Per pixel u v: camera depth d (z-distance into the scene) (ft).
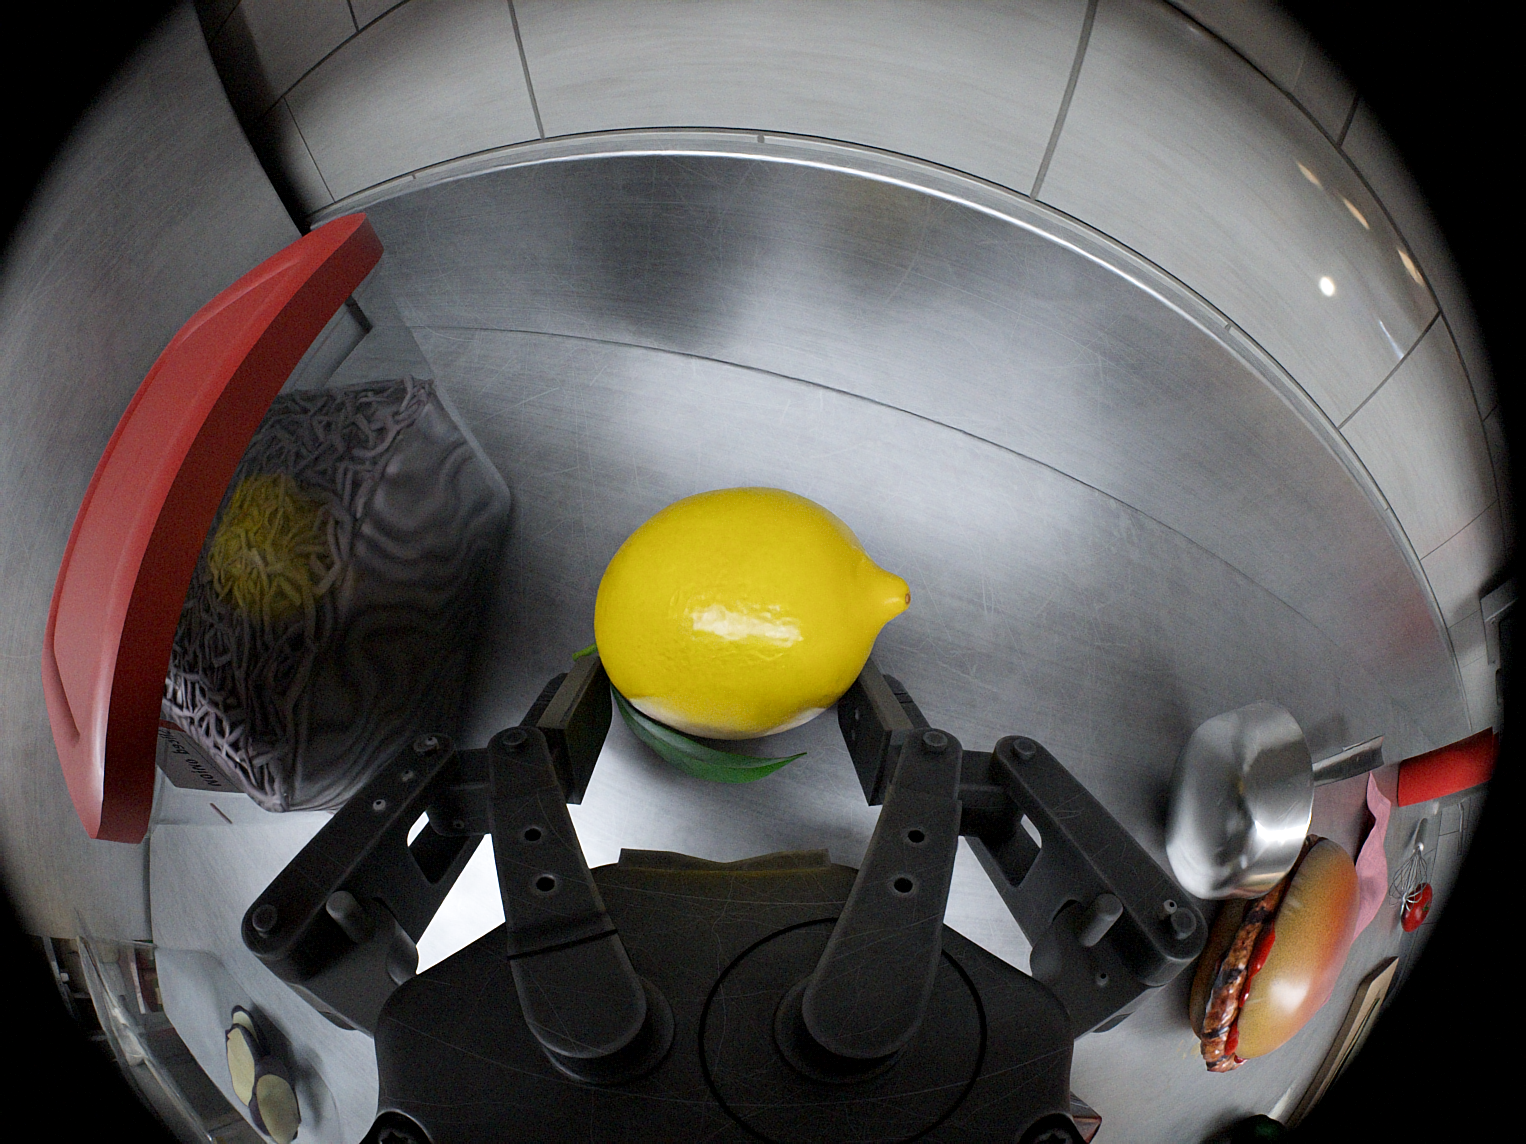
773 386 0.629
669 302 0.573
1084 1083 0.204
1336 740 0.311
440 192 0.440
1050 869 0.172
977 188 0.349
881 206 0.354
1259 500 0.363
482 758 0.260
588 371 0.657
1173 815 0.318
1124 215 0.274
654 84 0.338
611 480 0.573
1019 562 0.512
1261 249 0.171
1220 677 0.424
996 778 0.238
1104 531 0.526
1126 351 0.352
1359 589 0.271
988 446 0.583
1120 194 0.256
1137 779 0.390
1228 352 0.259
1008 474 0.564
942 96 0.265
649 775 0.435
